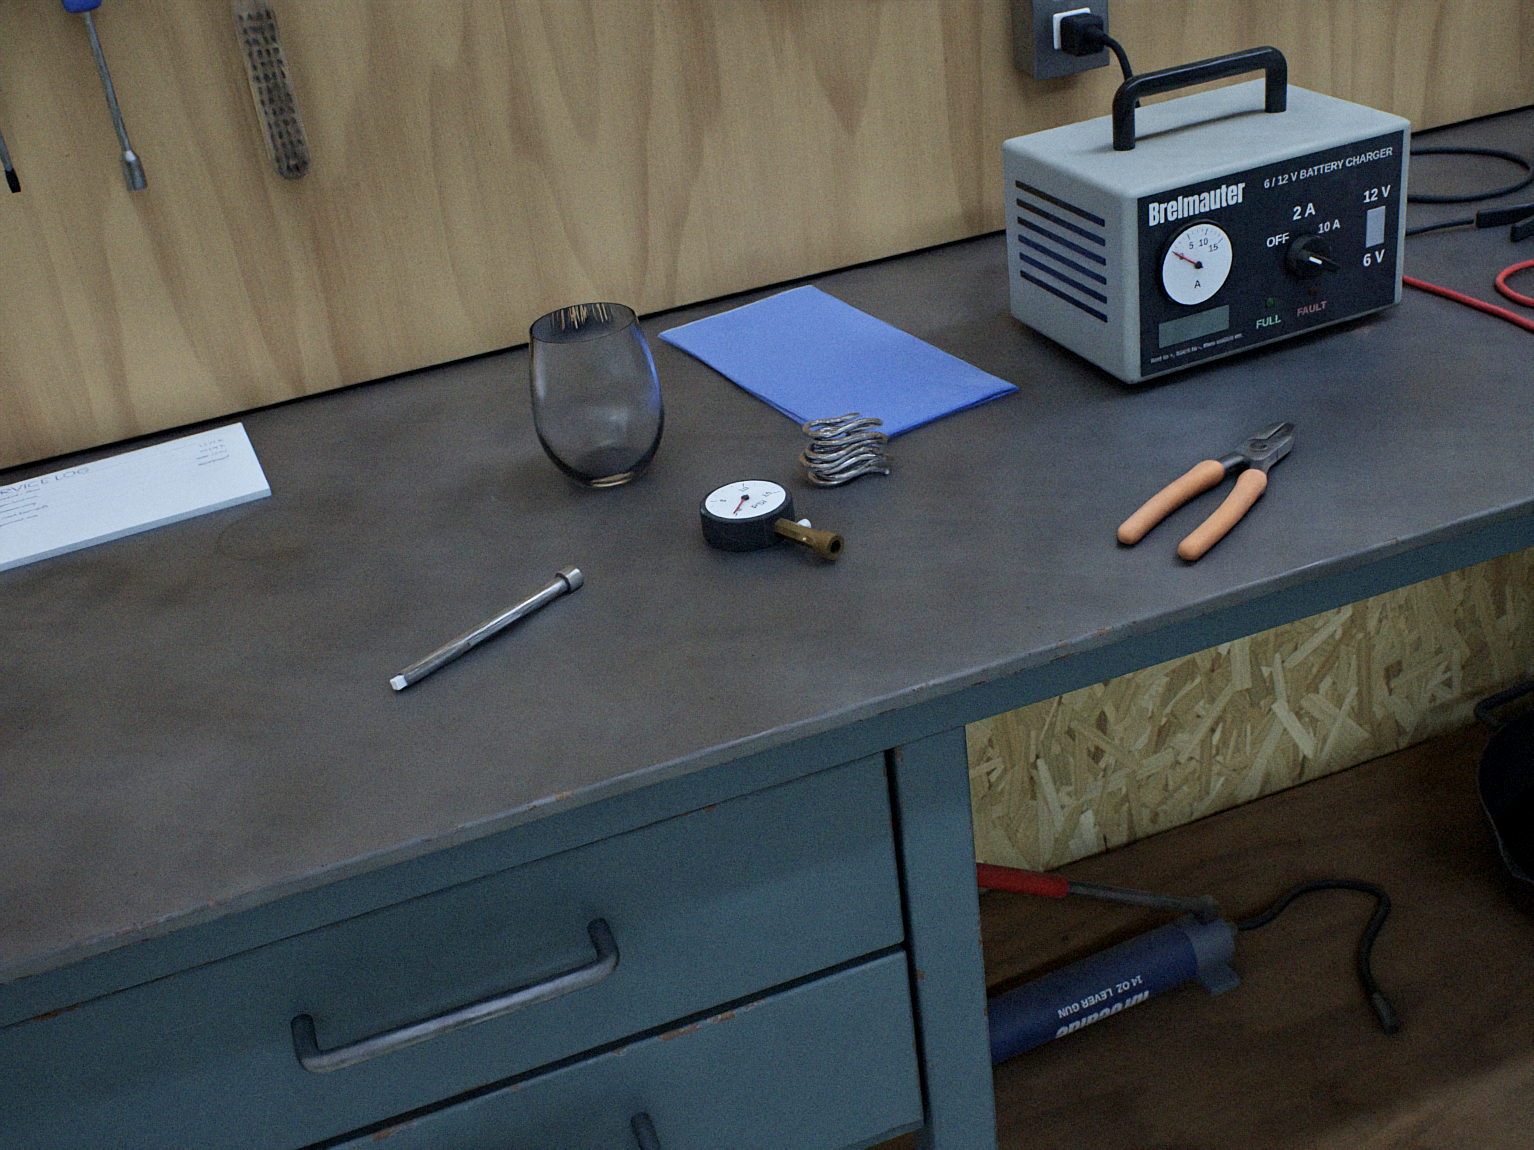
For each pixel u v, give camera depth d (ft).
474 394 4.501
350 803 2.967
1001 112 4.925
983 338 4.428
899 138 4.853
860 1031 3.520
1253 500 3.477
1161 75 3.992
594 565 3.610
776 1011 3.417
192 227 4.306
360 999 3.064
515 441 4.209
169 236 4.296
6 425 4.355
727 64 4.594
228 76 4.185
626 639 3.334
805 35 4.633
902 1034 3.564
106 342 4.353
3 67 4.009
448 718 3.164
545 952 3.160
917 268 4.933
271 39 4.074
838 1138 3.631
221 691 3.343
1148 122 4.211
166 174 4.232
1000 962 5.857
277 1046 3.047
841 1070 3.549
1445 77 5.391
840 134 4.788
